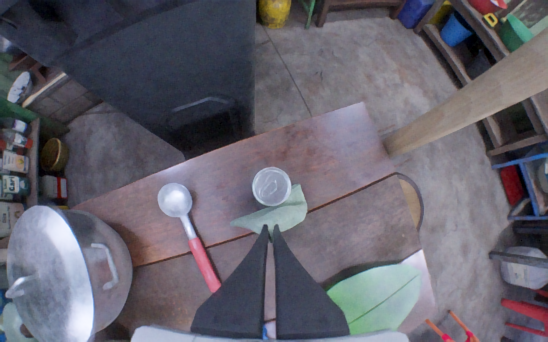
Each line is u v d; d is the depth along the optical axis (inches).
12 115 34.03
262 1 49.29
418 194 28.17
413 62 55.14
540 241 37.82
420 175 46.83
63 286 7.12
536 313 24.02
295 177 14.63
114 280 8.57
